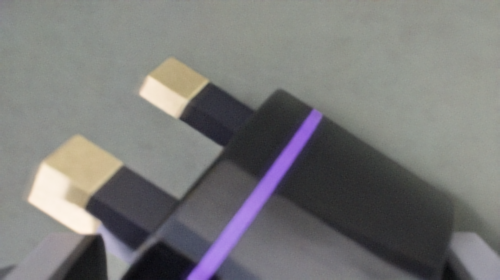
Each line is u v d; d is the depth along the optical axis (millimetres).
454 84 92
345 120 99
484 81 91
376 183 85
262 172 78
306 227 75
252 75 100
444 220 86
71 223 102
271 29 96
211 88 94
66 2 103
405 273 77
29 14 106
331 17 93
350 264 74
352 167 85
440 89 93
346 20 93
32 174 119
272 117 85
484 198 98
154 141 109
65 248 89
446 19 89
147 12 100
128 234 76
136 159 112
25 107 114
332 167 83
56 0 104
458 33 89
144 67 104
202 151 108
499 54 89
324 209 78
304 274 72
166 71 92
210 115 90
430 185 93
